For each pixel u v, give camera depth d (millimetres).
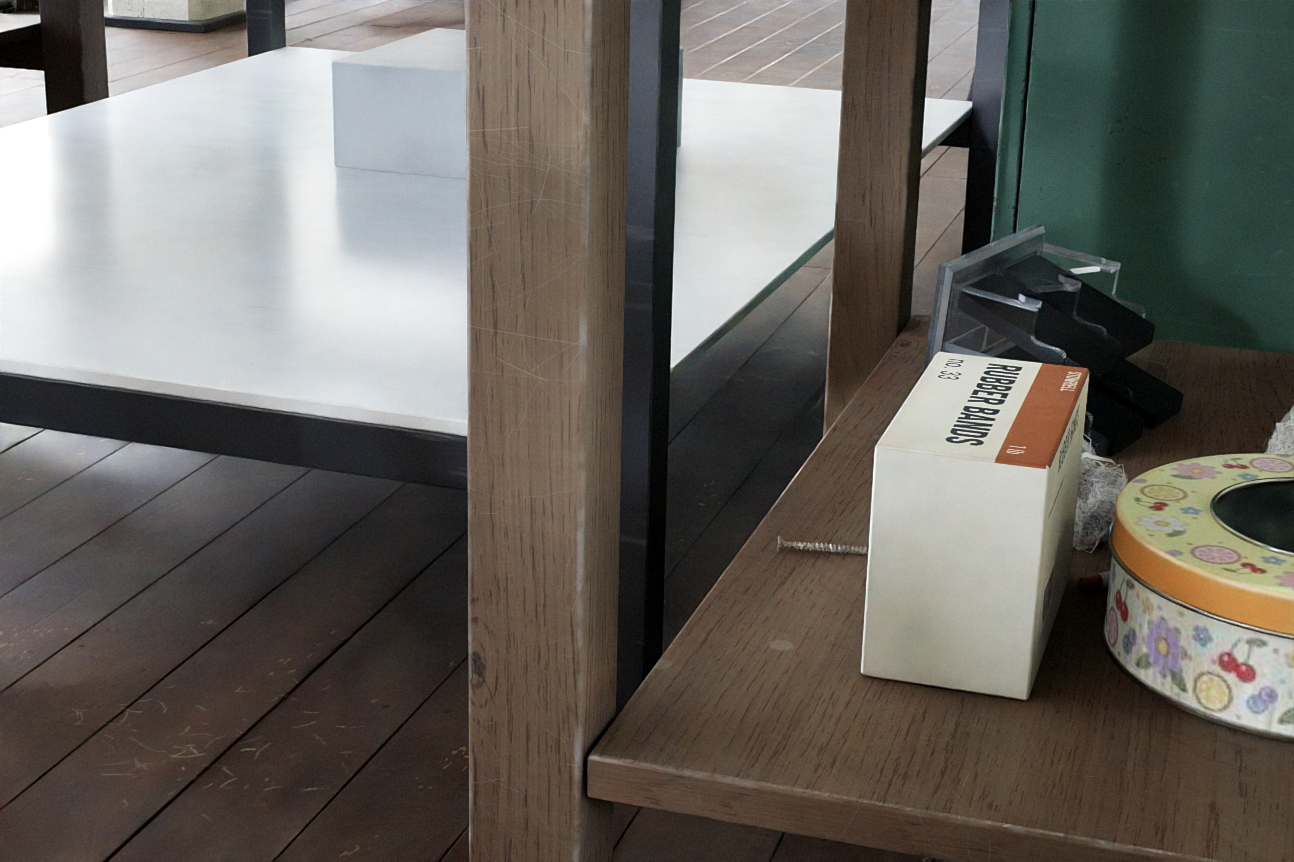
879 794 842
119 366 1573
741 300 1788
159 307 1726
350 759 1490
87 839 1377
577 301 803
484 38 782
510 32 778
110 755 1487
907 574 921
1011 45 1593
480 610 859
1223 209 1579
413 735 1527
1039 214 1622
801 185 2223
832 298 1478
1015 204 1631
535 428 825
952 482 902
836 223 1460
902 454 905
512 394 824
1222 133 1562
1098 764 870
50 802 1422
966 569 912
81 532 1878
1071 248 1623
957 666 928
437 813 1421
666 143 1381
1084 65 1577
